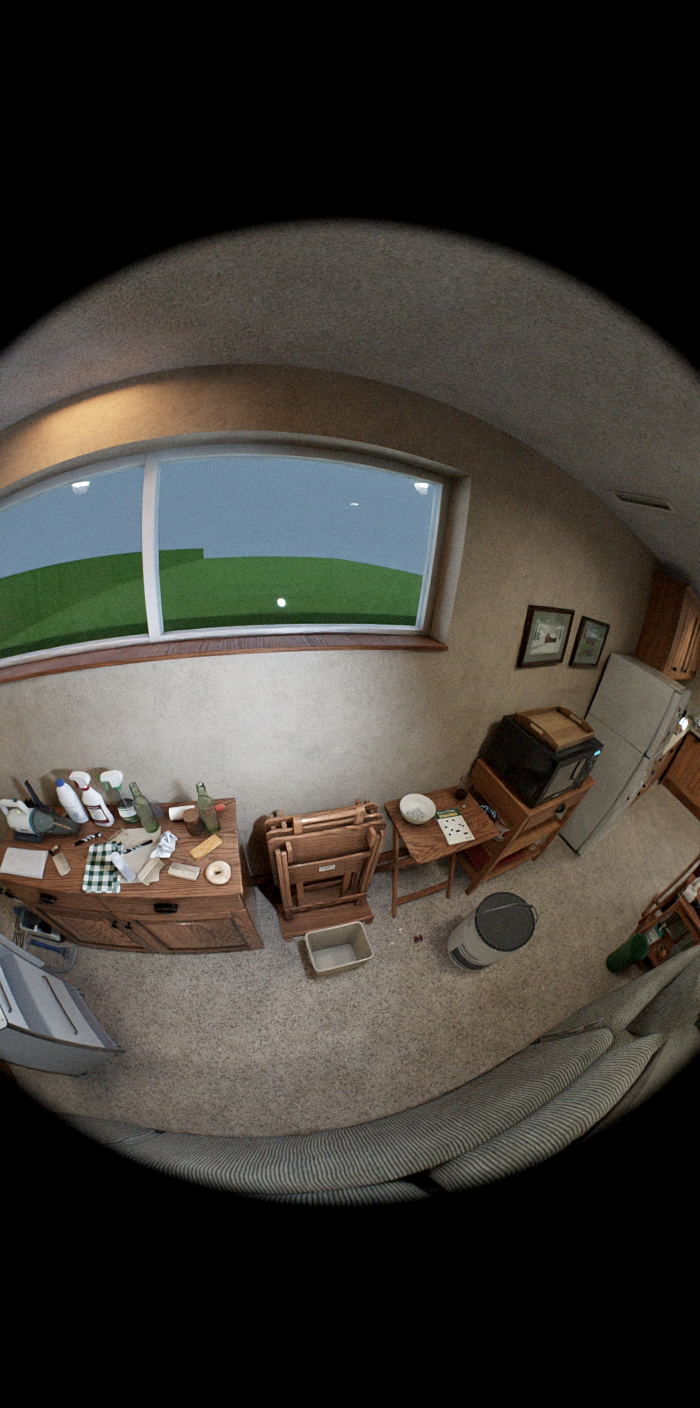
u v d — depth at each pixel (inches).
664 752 57.24
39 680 27.36
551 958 42.91
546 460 30.57
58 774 34.44
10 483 13.03
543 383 12.57
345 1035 33.34
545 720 52.17
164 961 40.72
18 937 27.91
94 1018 21.27
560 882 61.61
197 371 15.65
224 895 31.45
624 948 33.31
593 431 16.47
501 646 47.08
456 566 38.39
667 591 48.37
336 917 55.71
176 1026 28.93
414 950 50.00
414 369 17.57
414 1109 15.60
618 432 13.45
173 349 10.72
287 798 50.16
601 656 59.40
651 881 52.85
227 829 40.06
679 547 32.03
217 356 14.20
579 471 29.44
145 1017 28.24
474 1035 30.86
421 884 65.07
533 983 38.56
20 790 32.69
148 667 32.57
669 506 20.58
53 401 9.25
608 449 18.30
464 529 35.08
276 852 40.04
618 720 57.59
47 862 26.62
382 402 23.22
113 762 36.98
